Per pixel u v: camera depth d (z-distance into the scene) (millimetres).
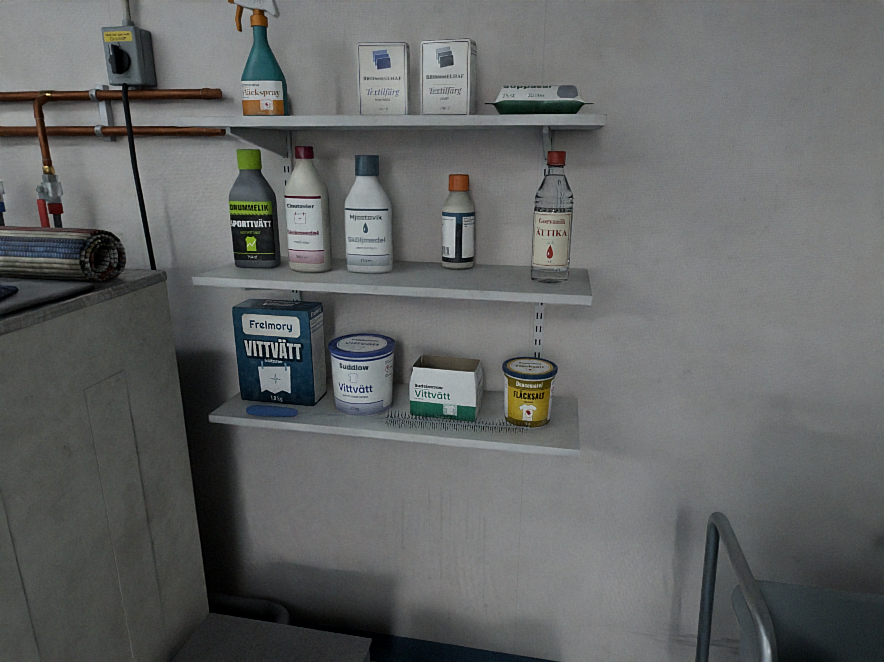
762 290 1299
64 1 1418
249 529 1761
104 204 1550
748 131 1218
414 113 1335
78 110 1490
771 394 1358
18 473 933
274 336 1345
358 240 1255
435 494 1604
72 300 1016
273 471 1685
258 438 1664
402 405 1386
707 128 1231
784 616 1136
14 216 1613
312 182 1233
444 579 1677
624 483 1490
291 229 1265
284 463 1670
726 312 1327
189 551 1400
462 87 1122
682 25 1188
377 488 1634
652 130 1252
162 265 1568
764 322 1317
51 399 986
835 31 1142
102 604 1130
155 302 1227
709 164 1249
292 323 1328
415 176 1375
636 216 1306
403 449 1584
